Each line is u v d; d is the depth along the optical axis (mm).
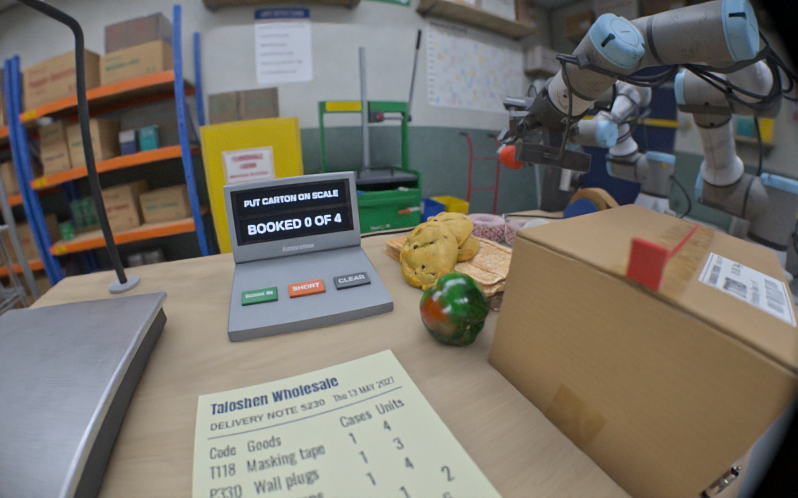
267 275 399
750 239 225
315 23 1706
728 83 127
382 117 1797
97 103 1258
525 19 1870
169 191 1460
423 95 2153
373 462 170
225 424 196
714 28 95
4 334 184
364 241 615
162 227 1432
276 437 190
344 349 298
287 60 1752
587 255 157
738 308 74
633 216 245
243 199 408
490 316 337
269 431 195
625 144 586
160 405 206
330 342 310
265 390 237
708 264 122
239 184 405
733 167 236
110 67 1067
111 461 139
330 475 161
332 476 160
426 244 412
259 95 1464
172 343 295
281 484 152
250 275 397
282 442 186
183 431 185
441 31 1989
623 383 124
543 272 189
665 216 245
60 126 1073
